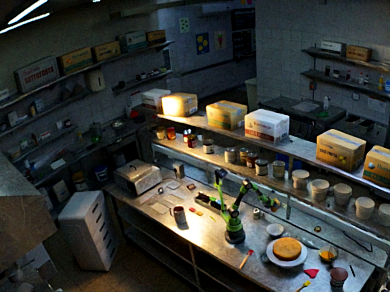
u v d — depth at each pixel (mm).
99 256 3640
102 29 3943
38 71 3254
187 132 3209
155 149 3768
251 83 6216
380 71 4140
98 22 3811
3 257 1015
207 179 3454
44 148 4277
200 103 7893
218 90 8242
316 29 4314
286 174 2787
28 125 3858
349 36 4071
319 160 2271
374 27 3726
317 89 5043
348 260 2659
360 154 2146
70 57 3530
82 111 4507
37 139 4082
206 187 3443
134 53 4652
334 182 5086
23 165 4100
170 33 6138
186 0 4023
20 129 3778
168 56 6399
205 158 3028
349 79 4372
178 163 3502
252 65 8701
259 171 2747
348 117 4592
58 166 4068
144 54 4812
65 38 3561
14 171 1206
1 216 948
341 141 2108
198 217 3091
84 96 4283
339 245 2784
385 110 4502
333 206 2462
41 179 3864
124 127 4833
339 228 2684
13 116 3447
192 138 3110
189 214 3128
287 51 4895
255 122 2420
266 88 5675
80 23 3592
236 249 2779
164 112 3024
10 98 3307
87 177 4719
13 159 3748
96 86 4256
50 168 4066
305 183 2589
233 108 2571
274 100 5324
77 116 4481
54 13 3158
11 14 1471
